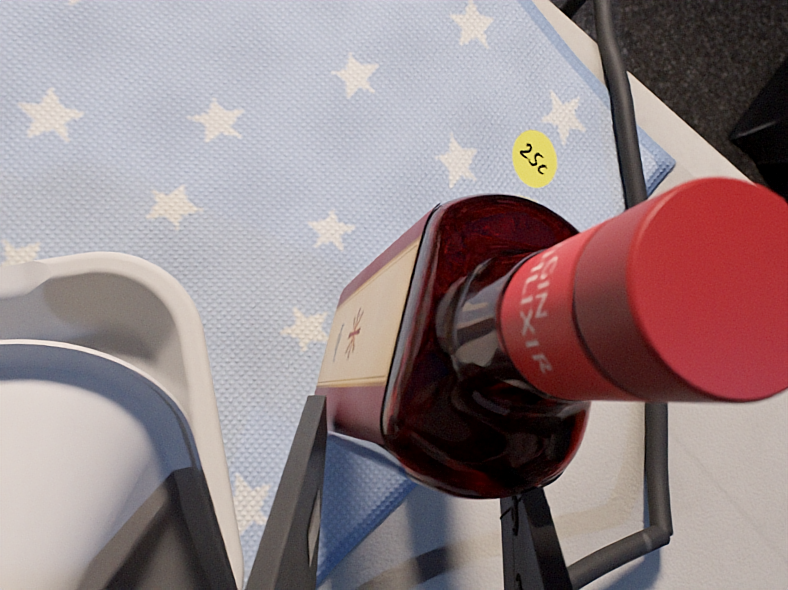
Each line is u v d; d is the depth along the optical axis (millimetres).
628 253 55
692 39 1182
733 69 1190
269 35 239
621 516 239
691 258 56
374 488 221
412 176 241
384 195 238
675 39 1174
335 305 229
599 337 60
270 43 238
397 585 220
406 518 224
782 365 56
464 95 250
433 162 243
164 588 138
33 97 219
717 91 1176
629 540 220
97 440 113
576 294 63
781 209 58
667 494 232
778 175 1157
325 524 217
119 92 225
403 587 220
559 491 236
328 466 220
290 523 115
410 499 225
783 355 56
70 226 215
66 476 108
